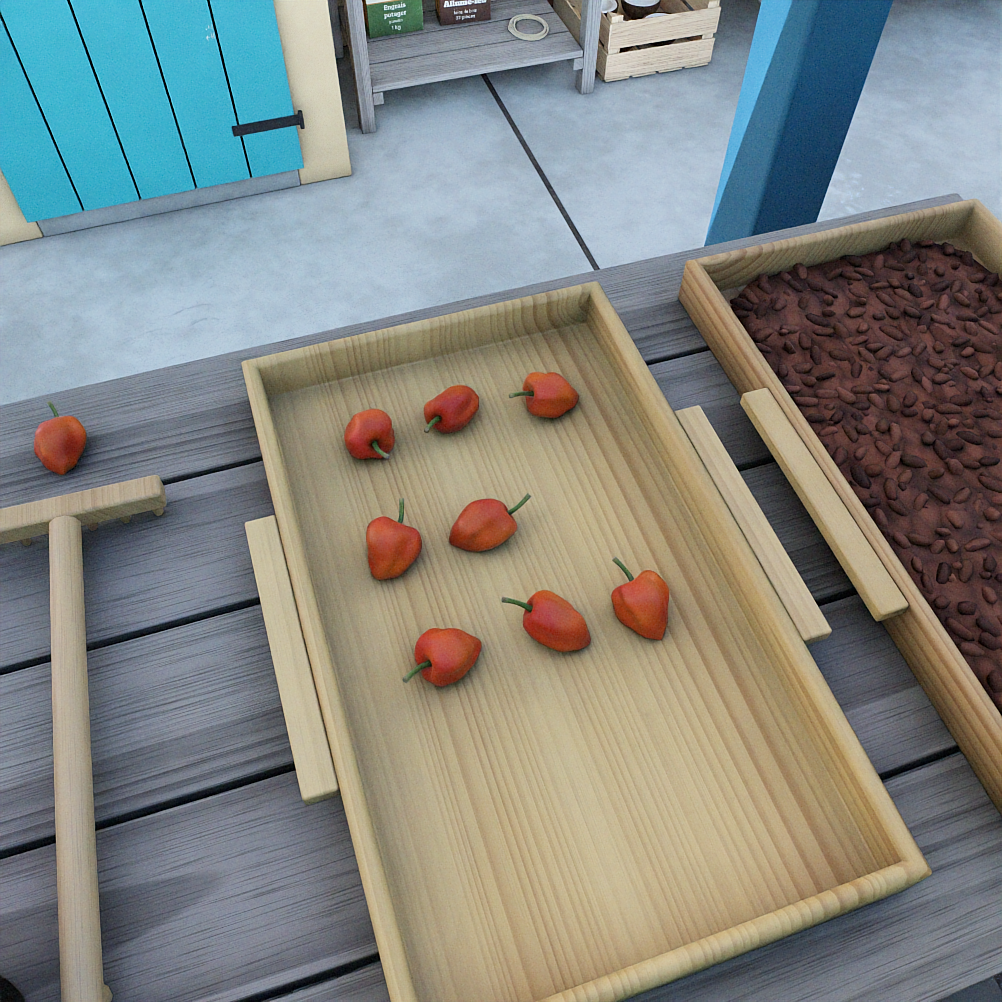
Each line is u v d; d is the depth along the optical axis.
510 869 0.530
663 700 0.591
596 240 1.980
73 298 1.865
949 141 2.209
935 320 0.774
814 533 0.676
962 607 0.613
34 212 1.895
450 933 0.510
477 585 0.638
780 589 0.599
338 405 0.730
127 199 1.941
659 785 0.559
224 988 0.500
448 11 2.239
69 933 0.483
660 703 0.590
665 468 0.697
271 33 1.762
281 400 0.733
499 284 1.898
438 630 0.595
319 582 0.638
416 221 2.011
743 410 0.742
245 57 1.783
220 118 1.866
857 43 1.138
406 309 1.854
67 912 0.489
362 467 0.695
